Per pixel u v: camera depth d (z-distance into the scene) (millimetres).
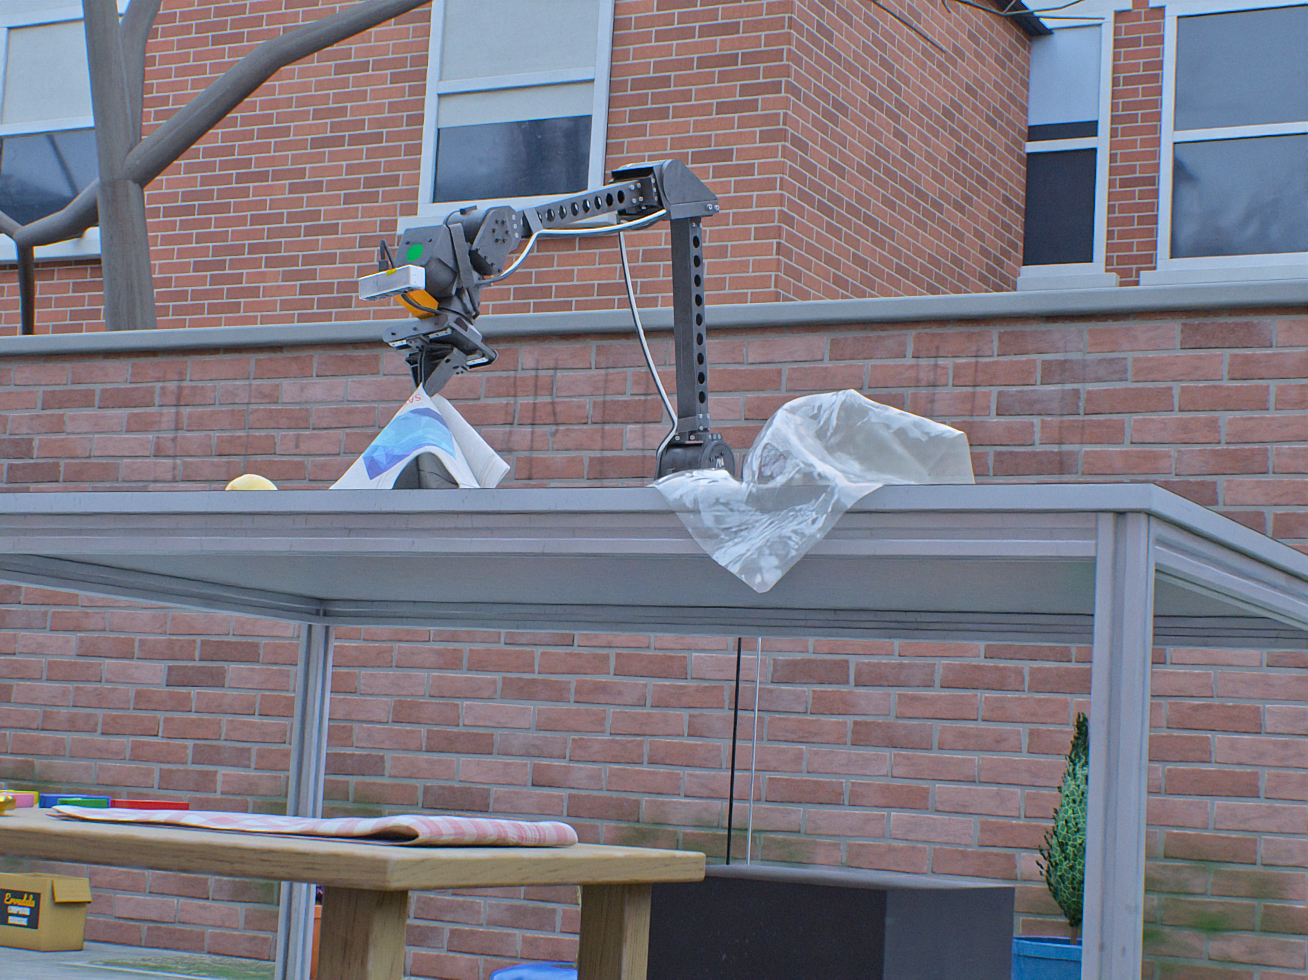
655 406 6234
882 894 2496
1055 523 1971
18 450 7231
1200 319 5595
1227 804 5419
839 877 2767
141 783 6854
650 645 6154
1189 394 5581
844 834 5839
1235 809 5409
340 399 6705
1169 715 5505
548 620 3442
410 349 2829
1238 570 2226
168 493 2421
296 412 6769
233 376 6889
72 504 2481
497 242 2866
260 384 6841
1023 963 5201
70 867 6935
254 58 9751
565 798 6212
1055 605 2934
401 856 1431
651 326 6238
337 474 6675
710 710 6052
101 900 6868
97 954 6481
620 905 1758
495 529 2247
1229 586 2171
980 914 2736
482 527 2244
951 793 5725
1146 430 5617
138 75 10000
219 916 6669
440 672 6438
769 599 3106
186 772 6786
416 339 2794
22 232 11290
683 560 2618
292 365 6796
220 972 6153
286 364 6806
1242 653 5448
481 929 6276
